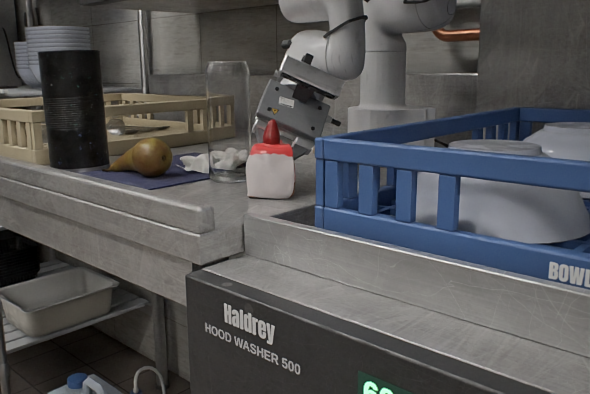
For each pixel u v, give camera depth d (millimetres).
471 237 491
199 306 591
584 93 894
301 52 888
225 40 1616
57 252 2581
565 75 909
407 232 534
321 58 880
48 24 2313
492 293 459
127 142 1196
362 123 1030
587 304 411
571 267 438
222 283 573
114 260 754
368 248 537
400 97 1034
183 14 1724
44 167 872
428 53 1199
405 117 1016
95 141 992
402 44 1018
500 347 435
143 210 680
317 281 574
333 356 473
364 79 1041
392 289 525
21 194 919
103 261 775
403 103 1044
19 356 2207
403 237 538
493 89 991
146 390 1959
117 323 2299
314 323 483
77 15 2148
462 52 1148
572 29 892
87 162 986
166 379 1965
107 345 2282
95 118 989
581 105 900
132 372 2076
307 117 864
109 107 1156
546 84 931
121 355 2200
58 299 2067
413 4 942
